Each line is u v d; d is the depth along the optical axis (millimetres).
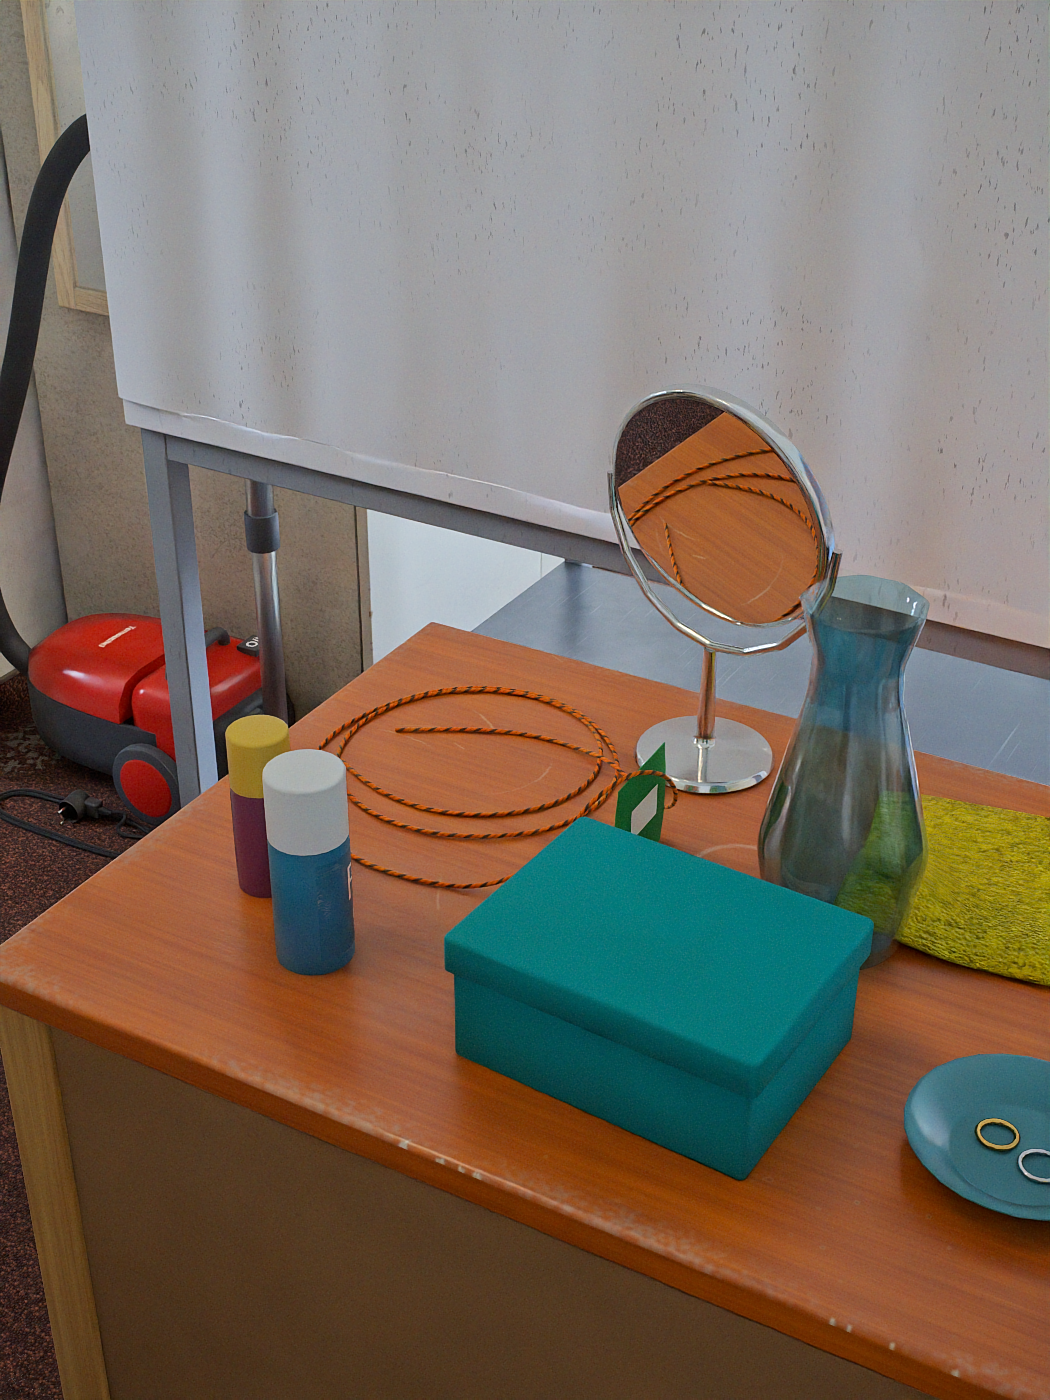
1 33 2374
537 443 1543
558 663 1235
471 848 1038
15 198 2489
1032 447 1322
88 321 2522
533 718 1169
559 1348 851
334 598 2523
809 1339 753
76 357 2564
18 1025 950
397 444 1619
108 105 1620
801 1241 779
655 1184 807
